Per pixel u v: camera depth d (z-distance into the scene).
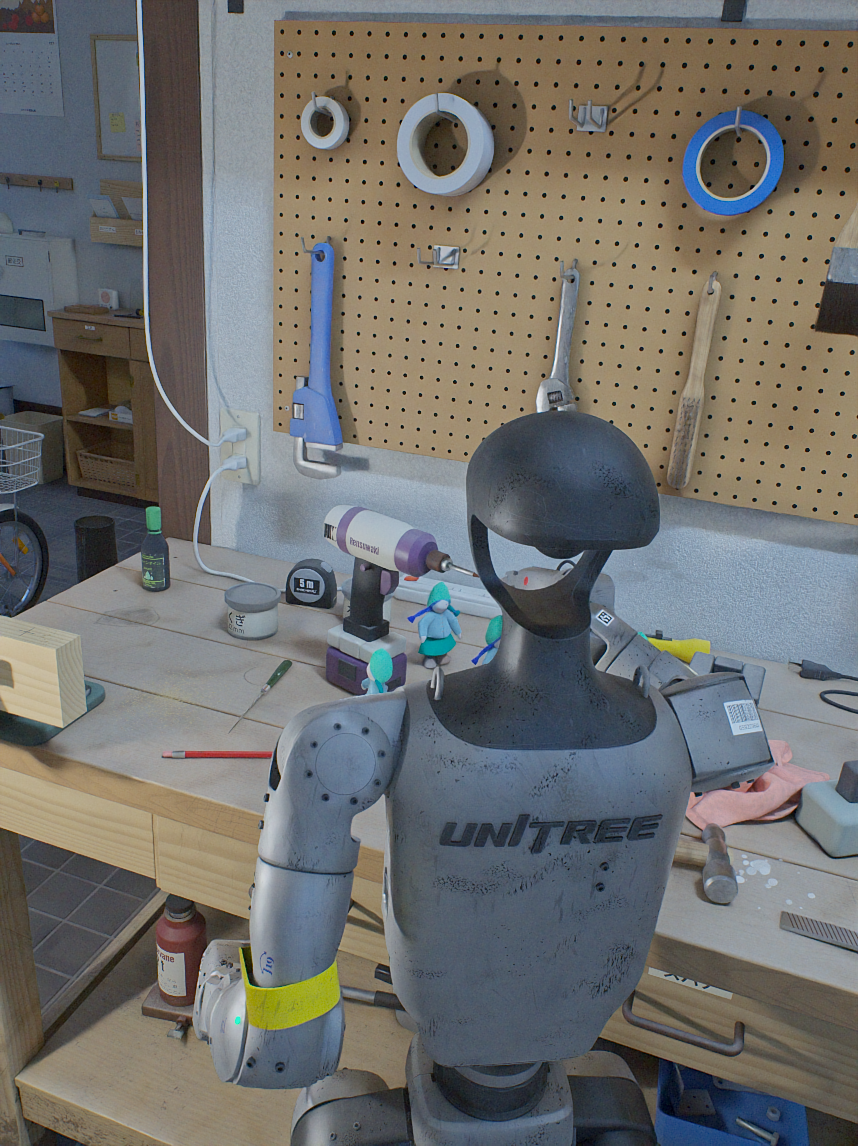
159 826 1.025
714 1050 0.825
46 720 0.940
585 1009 0.687
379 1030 1.448
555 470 0.532
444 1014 0.668
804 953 0.804
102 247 4.234
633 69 1.121
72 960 1.834
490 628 1.123
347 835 0.606
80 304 4.129
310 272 1.348
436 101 1.132
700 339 1.177
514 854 0.609
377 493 1.460
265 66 1.292
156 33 1.324
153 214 1.422
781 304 1.153
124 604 1.354
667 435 1.255
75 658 0.933
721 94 1.099
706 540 1.309
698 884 0.877
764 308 1.161
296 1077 0.591
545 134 1.179
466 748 0.591
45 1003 1.736
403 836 0.611
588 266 1.215
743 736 0.658
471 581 1.456
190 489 1.572
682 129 1.125
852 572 1.256
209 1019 0.709
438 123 1.218
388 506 1.461
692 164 1.101
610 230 1.191
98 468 4.310
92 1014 1.439
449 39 1.179
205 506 1.574
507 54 1.162
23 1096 1.348
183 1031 1.422
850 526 1.237
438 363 1.330
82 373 4.279
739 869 0.901
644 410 1.254
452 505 1.423
